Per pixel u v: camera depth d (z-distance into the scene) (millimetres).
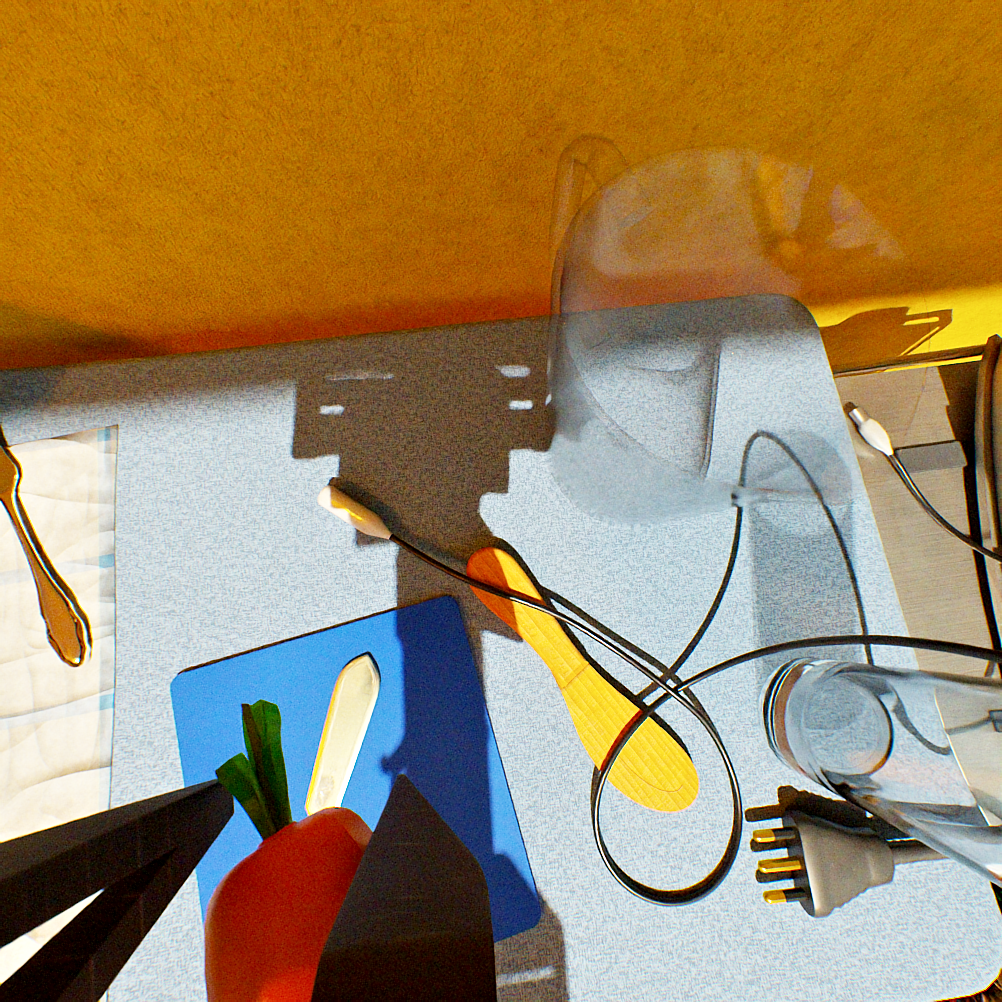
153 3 162
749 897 247
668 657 269
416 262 289
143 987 229
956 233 337
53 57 172
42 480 273
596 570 277
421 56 184
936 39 209
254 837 240
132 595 263
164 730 251
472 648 266
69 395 285
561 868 246
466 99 202
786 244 320
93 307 288
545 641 258
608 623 272
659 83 207
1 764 244
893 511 305
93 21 164
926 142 259
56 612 255
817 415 303
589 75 199
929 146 262
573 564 278
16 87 180
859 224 312
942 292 411
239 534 273
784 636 275
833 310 413
